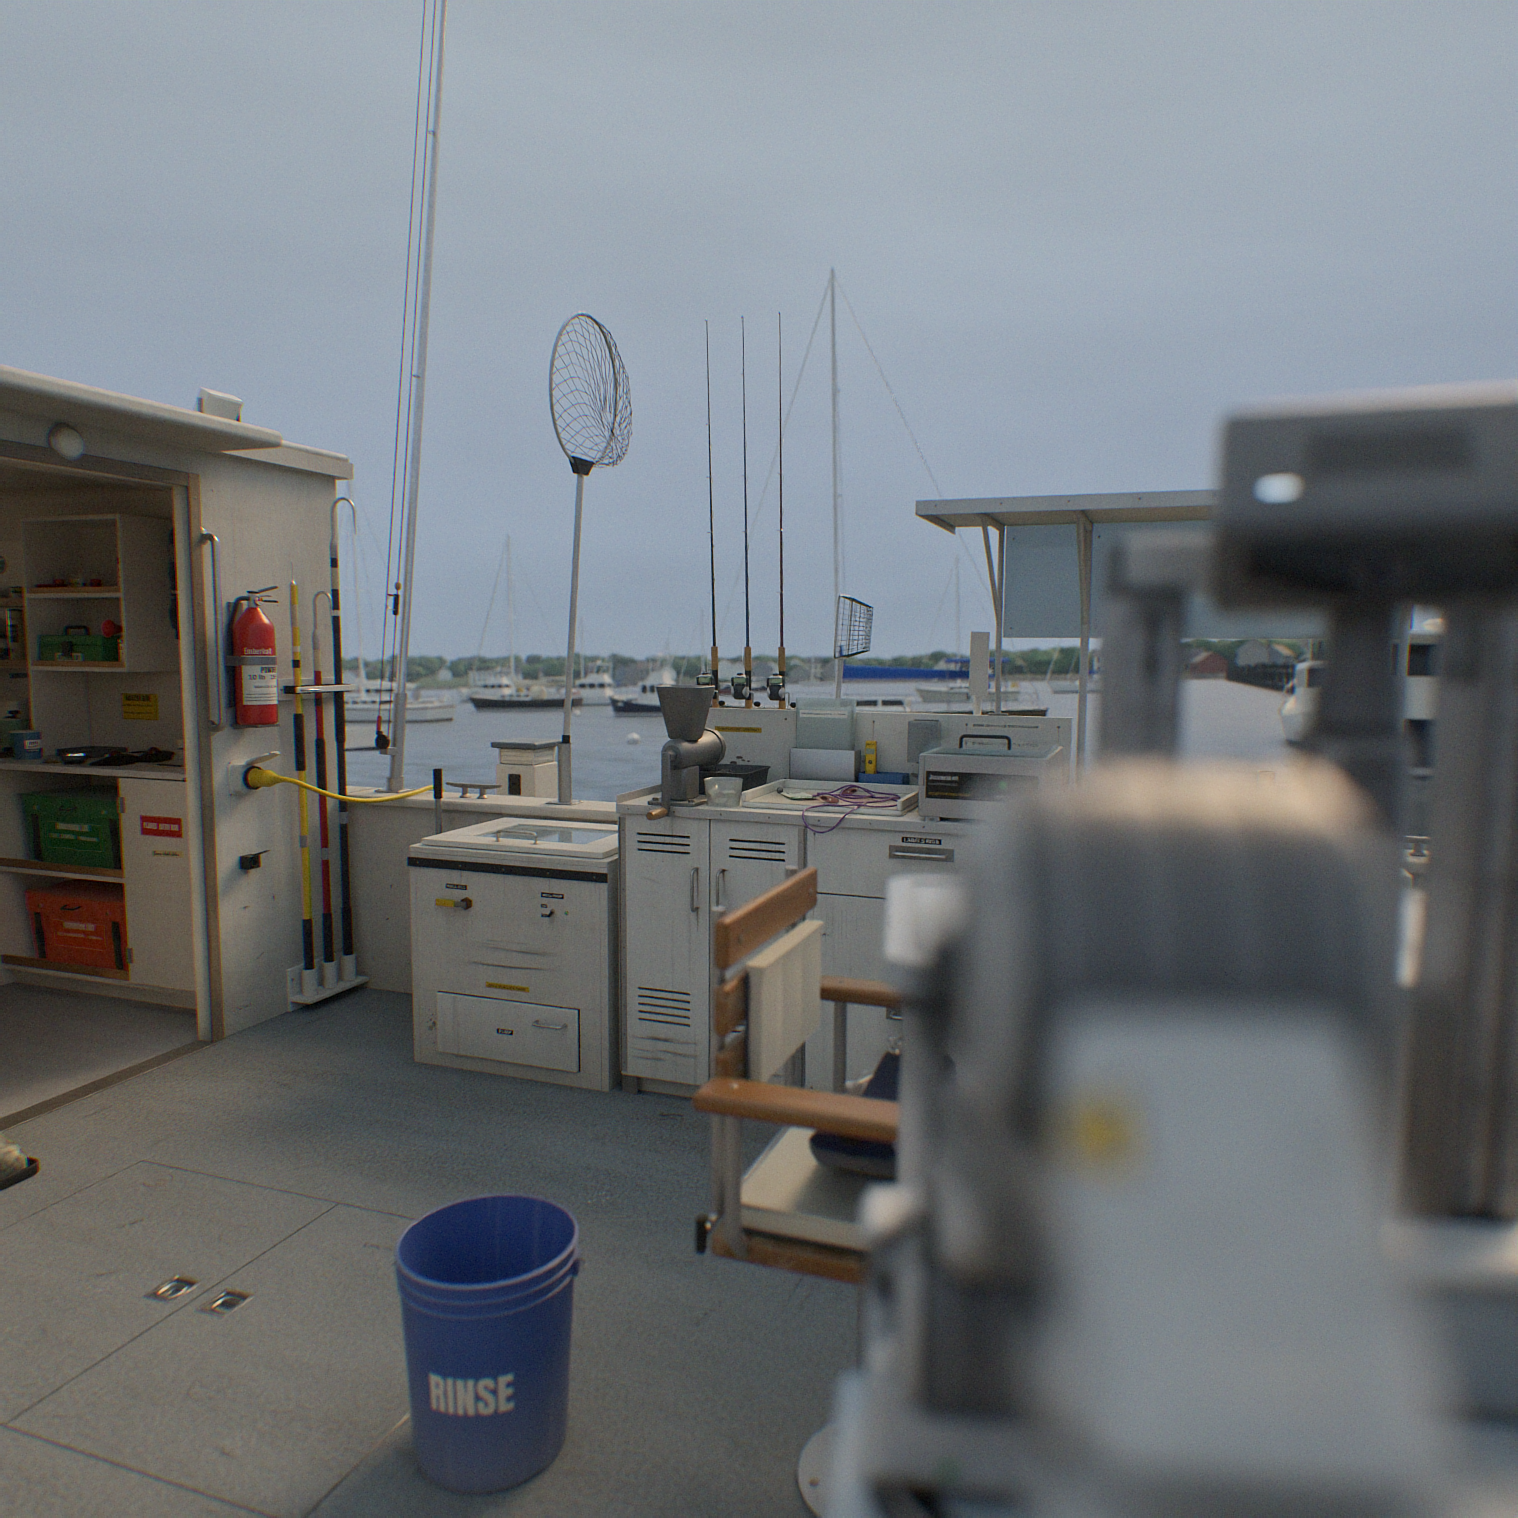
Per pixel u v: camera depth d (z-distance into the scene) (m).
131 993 4.330
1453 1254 0.606
